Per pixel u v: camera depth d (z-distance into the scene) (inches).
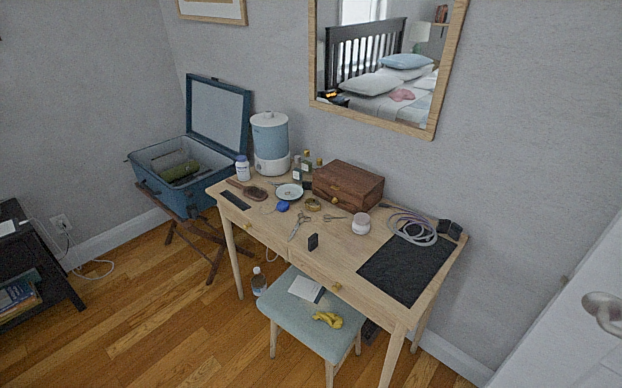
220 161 64.36
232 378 51.53
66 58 56.72
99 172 68.53
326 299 44.27
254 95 56.88
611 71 24.46
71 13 54.88
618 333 19.71
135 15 62.42
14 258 49.98
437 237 38.11
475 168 35.22
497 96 30.56
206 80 61.40
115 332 58.48
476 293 42.90
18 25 50.47
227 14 51.32
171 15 63.76
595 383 24.85
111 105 65.29
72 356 54.68
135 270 71.32
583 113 26.74
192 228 55.82
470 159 35.15
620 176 26.94
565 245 32.42
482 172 34.89
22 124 55.53
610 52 24.04
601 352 23.21
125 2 60.32
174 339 57.28
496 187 34.58
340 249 36.62
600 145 26.92
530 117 29.48
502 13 27.43
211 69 62.65
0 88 51.65
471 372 49.75
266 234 42.67
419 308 29.86
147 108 71.19
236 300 64.40
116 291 66.39
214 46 58.49
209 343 56.62
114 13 59.65
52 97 57.31
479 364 48.34
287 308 43.04
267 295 44.87
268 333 58.23
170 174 63.01
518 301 39.05
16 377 51.75
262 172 50.24
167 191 54.27
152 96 71.03
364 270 33.69
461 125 34.15
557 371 26.51
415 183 41.63
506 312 40.98
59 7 53.40
